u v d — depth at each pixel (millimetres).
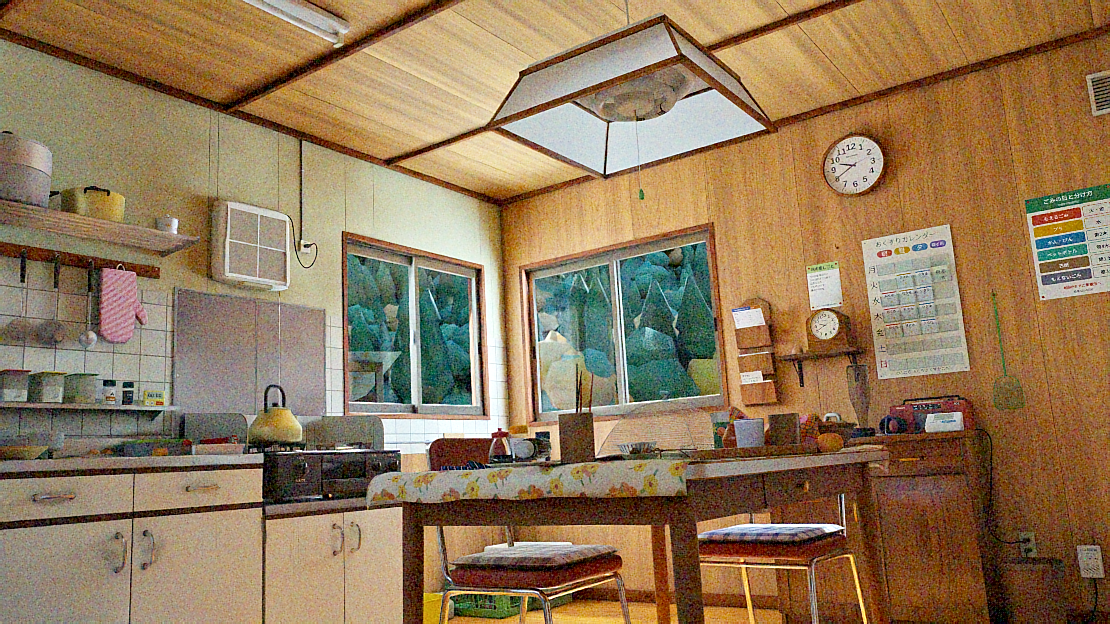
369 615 3173
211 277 3455
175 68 3263
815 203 3966
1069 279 3325
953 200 3611
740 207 4188
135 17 2894
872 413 3709
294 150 3902
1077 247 3321
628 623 2241
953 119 3647
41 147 2730
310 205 3931
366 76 3416
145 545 2528
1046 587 2957
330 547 3074
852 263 3833
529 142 2271
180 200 3393
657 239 4452
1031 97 3479
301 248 3820
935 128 3687
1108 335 3231
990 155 3545
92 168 3121
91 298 3048
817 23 3192
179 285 3335
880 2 3066
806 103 3923
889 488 3258
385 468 3335
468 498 1603
